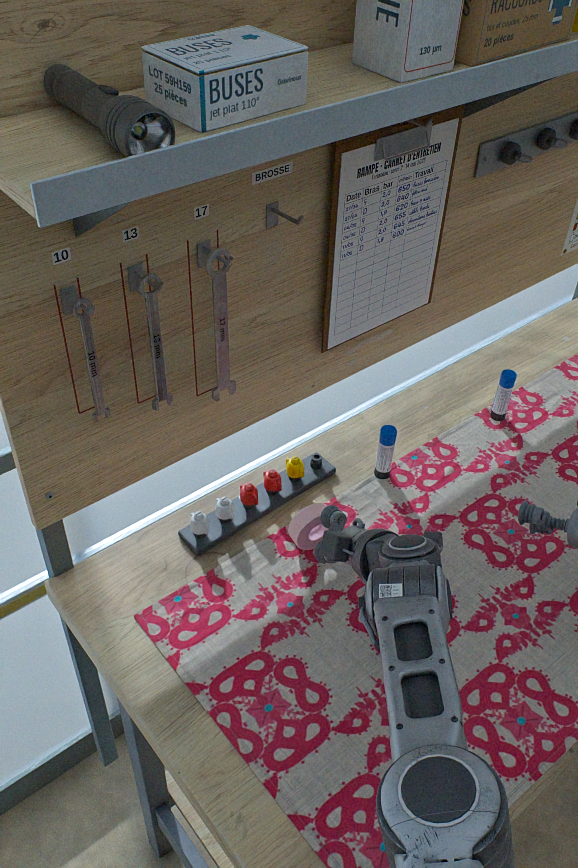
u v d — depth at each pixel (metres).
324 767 0.881
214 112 0.656
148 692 0.945
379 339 1.225
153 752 1.344
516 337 1.540
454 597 1.063
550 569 1.104
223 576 1.077
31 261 0.767
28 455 0.897
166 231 0.852
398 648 0.744
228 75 0.646
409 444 1.295
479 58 0.819
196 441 1.076
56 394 0.876
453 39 0.783
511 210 1.271
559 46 0.840
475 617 1.039
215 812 0.842
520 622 1.036
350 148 0.943
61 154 0.617
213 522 1.137
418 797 0.572
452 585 1.078
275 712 0.929
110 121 0.591
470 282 1.309
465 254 1.254
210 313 0.961
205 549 1.106
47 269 0.783
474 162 1.138
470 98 0.793
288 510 1.175
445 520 1.168
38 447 0.901
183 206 0.848
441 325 1.324
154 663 0.975
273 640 1.003
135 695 0.942
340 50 0.848
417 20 0.741
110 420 0.950
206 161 0.628
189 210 0.856
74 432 0.924
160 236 0.850
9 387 0.830
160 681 0.957
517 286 1.420
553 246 1.426
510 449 1.291
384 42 0.768
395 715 0.662
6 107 0.672
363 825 0.835
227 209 0.890
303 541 1.092
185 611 1.032
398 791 0.583
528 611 1.049
